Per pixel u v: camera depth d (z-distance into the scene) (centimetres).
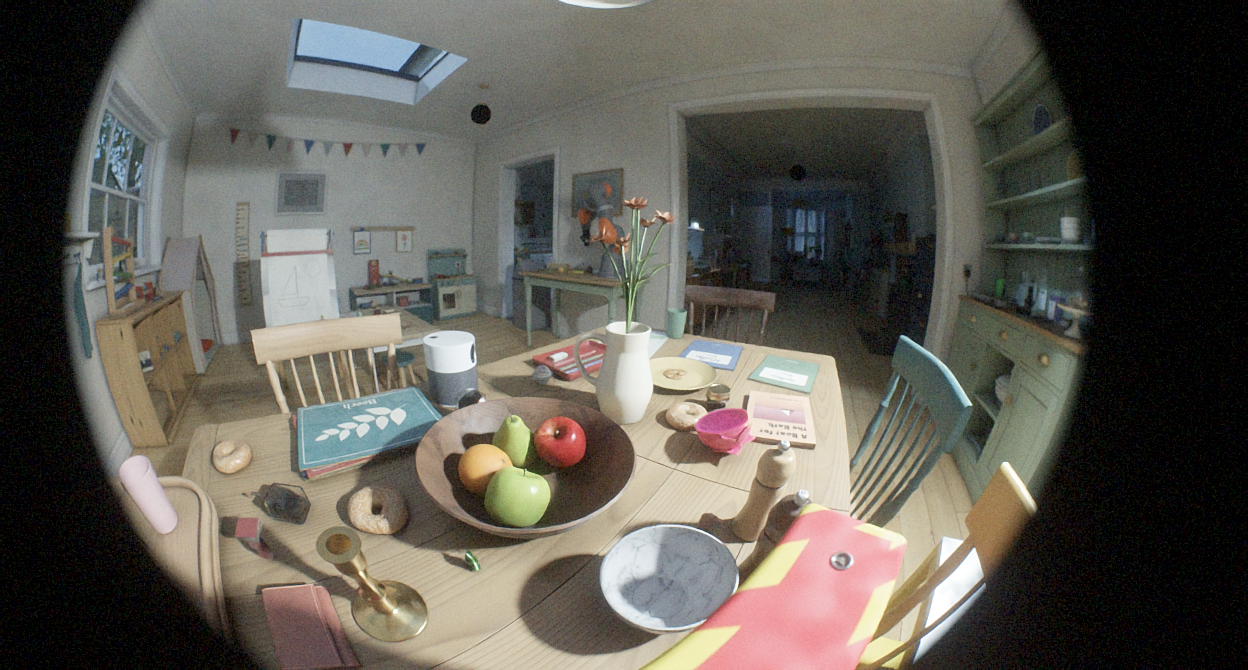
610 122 295.5
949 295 113.0
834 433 42.8
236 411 107.7
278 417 39.8
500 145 411.0
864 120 258.3
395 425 46.4
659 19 162.3
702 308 360.1
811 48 150.7
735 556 23.3
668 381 75.1
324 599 11.1
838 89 156.4
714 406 60.2
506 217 419.5
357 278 331.5
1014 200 46.8
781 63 181.5
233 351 183.0
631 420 56.7
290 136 239.7
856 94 147.7
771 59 182.4
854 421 137.2
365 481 32.8
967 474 43.0
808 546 5.8
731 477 38.4
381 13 131.2
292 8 90.1
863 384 180.4
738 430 41.0
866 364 215.4
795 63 174.4
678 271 264.1
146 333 54.0
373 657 7.4
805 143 391.0
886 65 123.6
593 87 278.1
